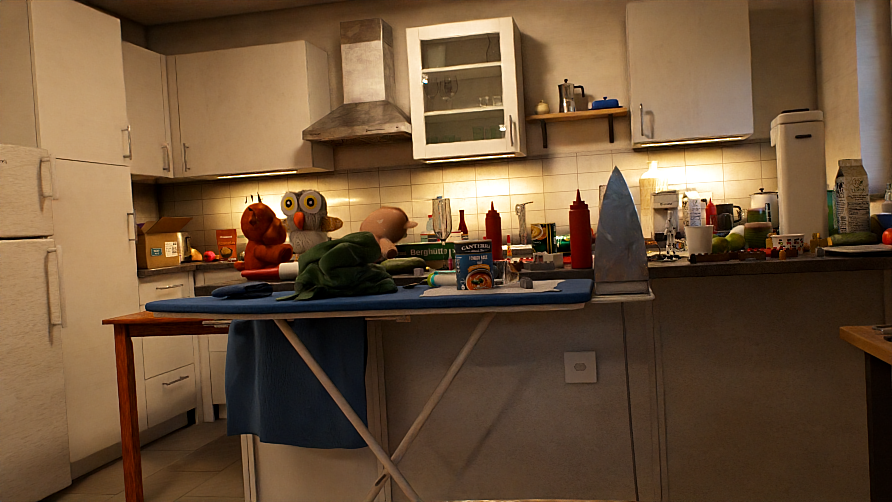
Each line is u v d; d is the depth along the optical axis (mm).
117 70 3699
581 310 2127
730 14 3847
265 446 2348
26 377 2944
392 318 1975
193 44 4864
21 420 2909
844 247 1957
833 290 1987
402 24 4569
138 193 4753
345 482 2296
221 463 3485
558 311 2141
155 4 4487
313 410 2023
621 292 1641
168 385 3987
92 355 3423
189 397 4176
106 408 3498
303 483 2326
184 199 4909
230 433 2083
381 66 4362
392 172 4608
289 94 4365
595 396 2128
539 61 4406
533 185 4432
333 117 4291
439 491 2235
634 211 1618
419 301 1603
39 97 3181
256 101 4410
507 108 4104
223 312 1726
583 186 4371
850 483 1997
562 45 4375
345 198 4678
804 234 2080
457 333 2205
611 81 4325
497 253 2599
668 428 2090
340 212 4689
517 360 2171
